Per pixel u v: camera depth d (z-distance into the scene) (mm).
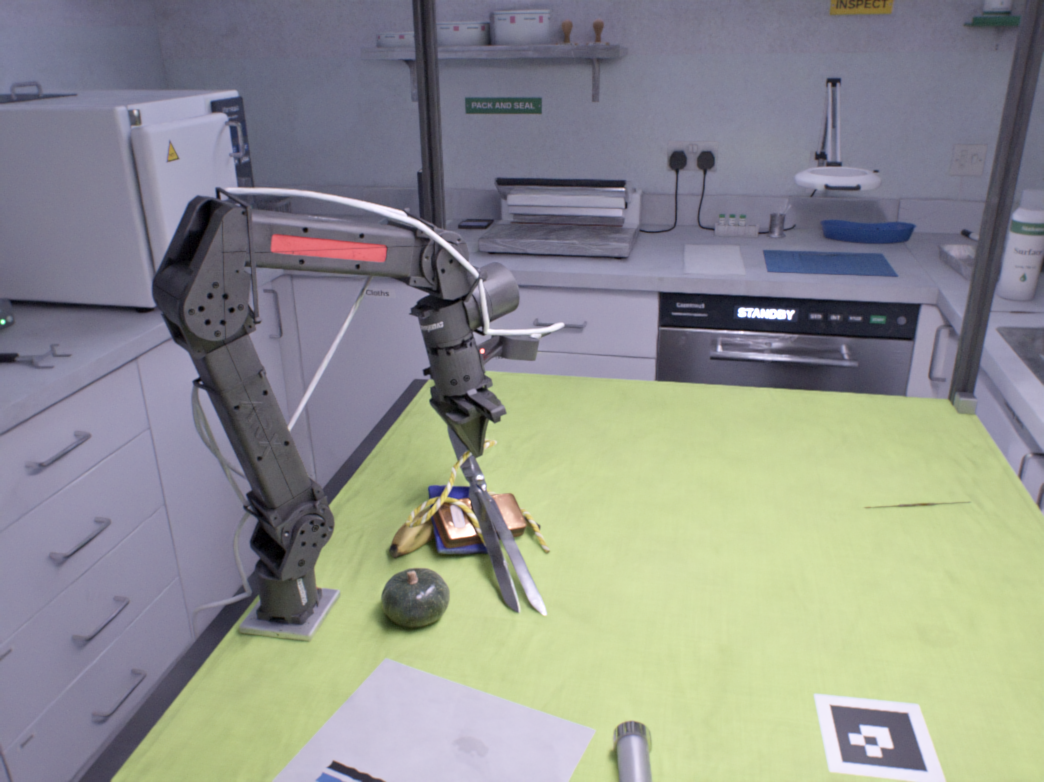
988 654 876
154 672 1960
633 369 2241
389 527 1116
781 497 1170
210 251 738
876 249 2300
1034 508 1133
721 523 1112
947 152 2404
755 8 2374
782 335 2107
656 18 2438
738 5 2380
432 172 1467
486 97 2619
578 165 2639
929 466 1244
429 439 1352
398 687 844
